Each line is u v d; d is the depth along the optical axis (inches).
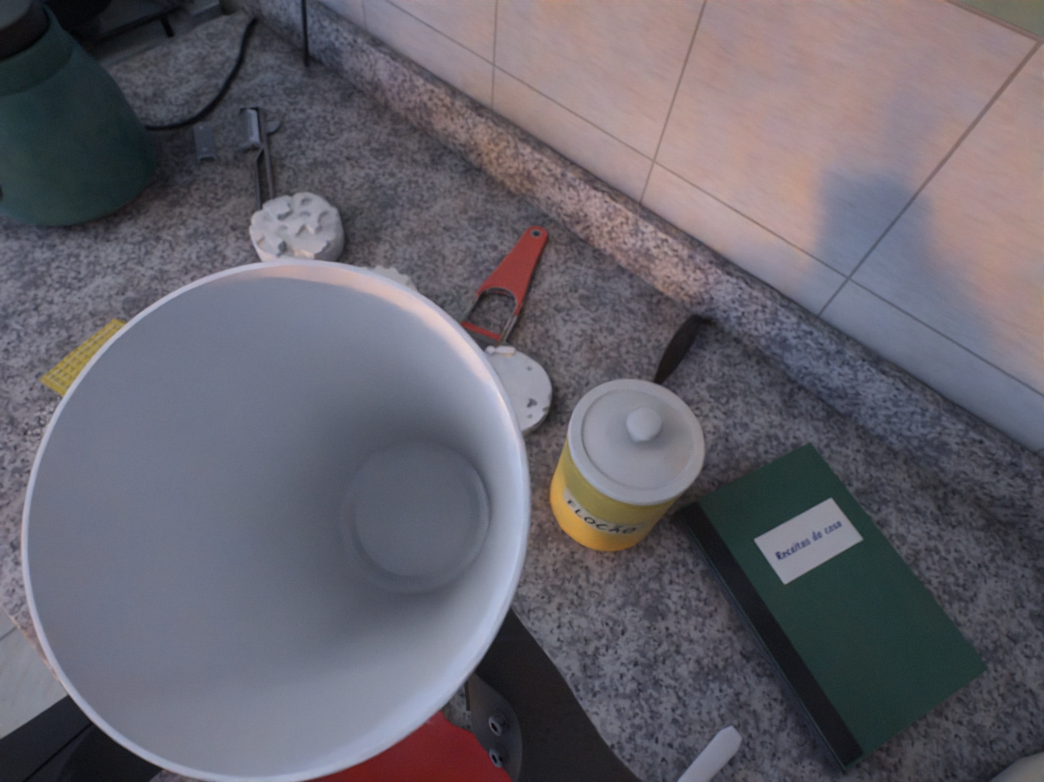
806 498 20.84
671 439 16.70
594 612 19.02
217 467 6.18
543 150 25.40
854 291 20.52
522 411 21.62
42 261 24.14
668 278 24.79
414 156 28.69
